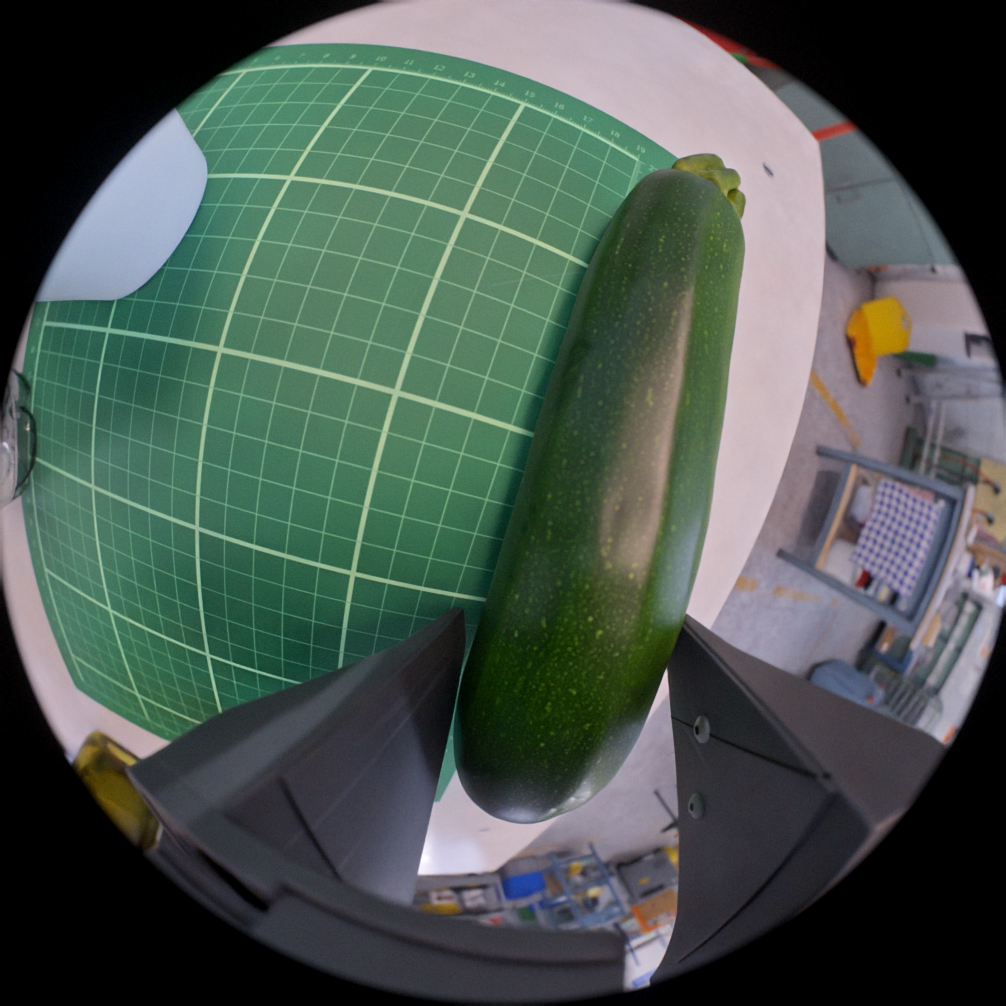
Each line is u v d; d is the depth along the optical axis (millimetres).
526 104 60
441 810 143
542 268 79
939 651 1743
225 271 58
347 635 95
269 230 58
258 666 91
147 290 51
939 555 552
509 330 82
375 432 82
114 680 75
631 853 2726
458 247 73
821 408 1114
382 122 54
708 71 58
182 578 77
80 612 64
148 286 51
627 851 2595
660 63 56
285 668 94
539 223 75
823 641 1906
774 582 1334
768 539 1218
